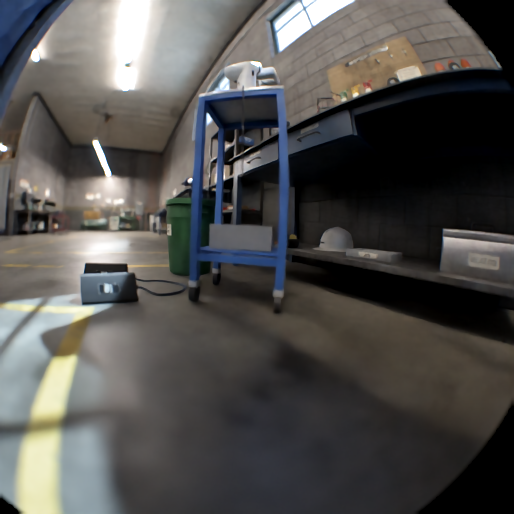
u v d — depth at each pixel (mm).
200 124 770
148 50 3466
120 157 10570
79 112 6038
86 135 8335
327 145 835
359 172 1127
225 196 3385
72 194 9647
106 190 10476
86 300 678
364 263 730
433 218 789
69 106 5432
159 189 11740
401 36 508
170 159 8840
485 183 389
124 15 2086
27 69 2542
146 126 8032
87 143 9346
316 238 1758
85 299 677
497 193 310
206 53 3716
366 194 1264
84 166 9743
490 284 213
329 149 877
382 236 1159
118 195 10799
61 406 207
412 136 688
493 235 236
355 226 1376
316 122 856
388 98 486
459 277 346
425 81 292
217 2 2027
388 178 1076
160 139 9529
